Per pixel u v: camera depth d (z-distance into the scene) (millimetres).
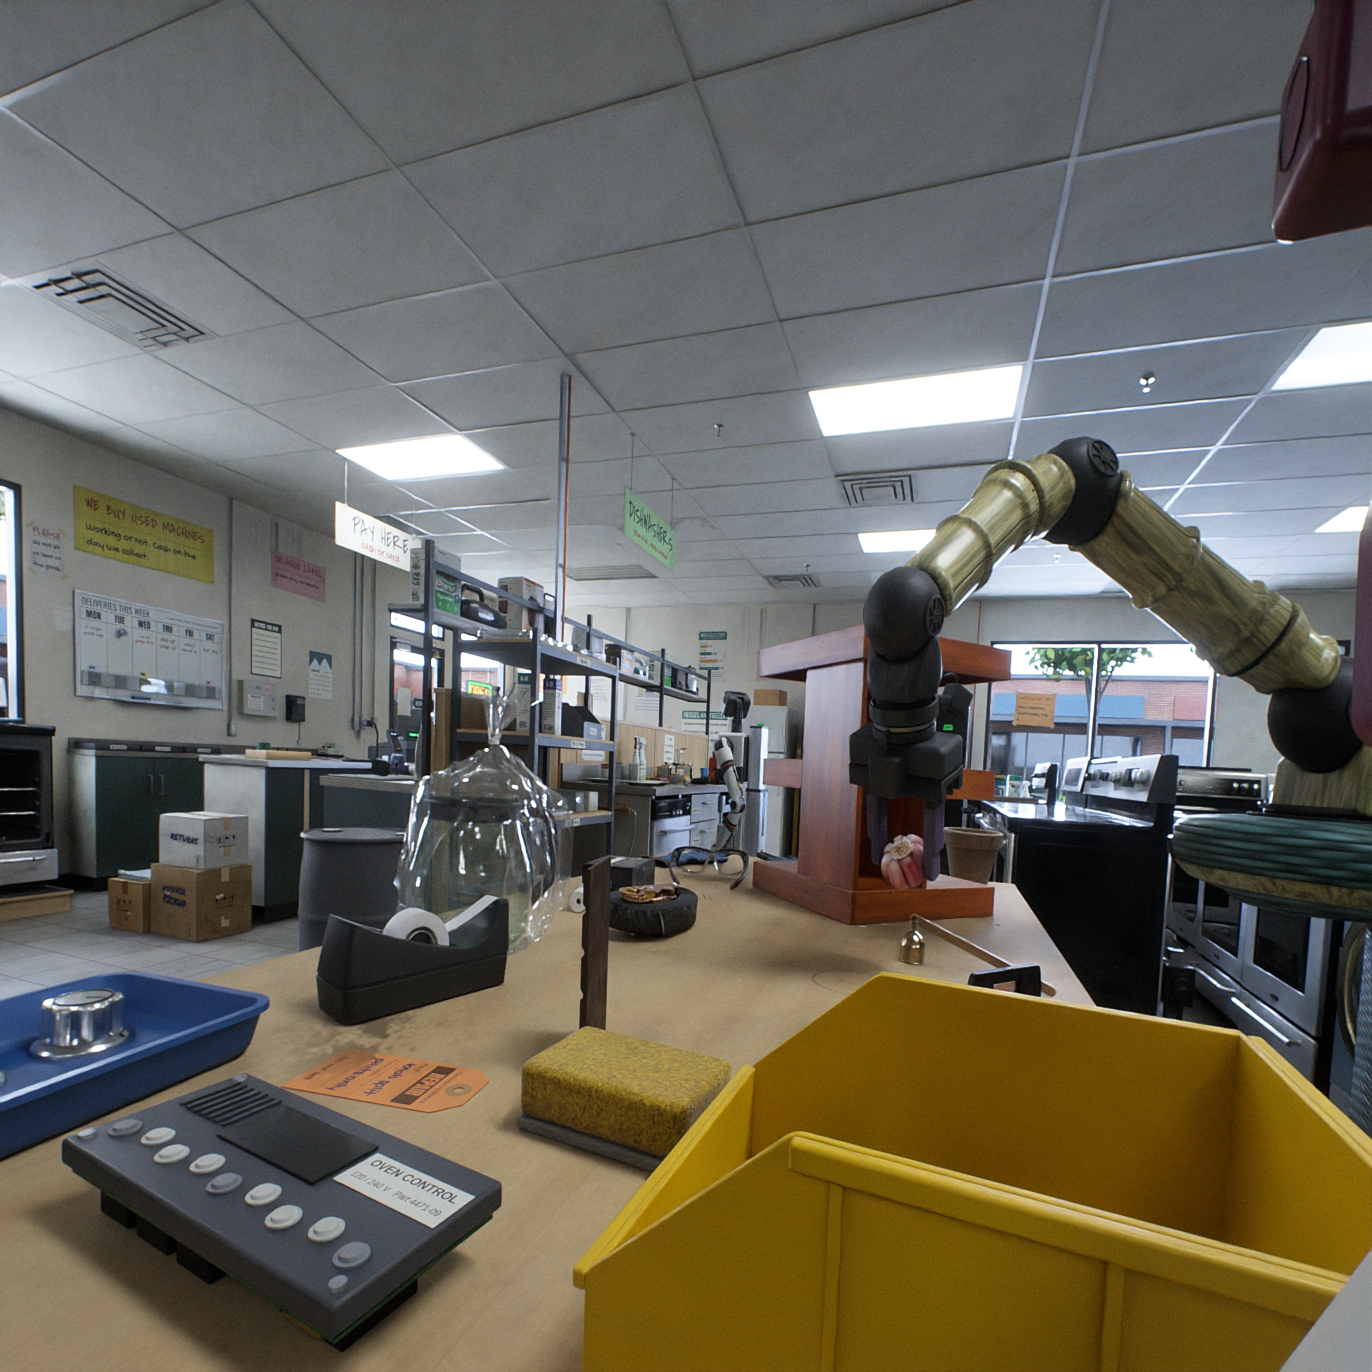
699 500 5681
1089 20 1950
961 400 3962
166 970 3603
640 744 4908
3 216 2958
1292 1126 235
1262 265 2810
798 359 3644
